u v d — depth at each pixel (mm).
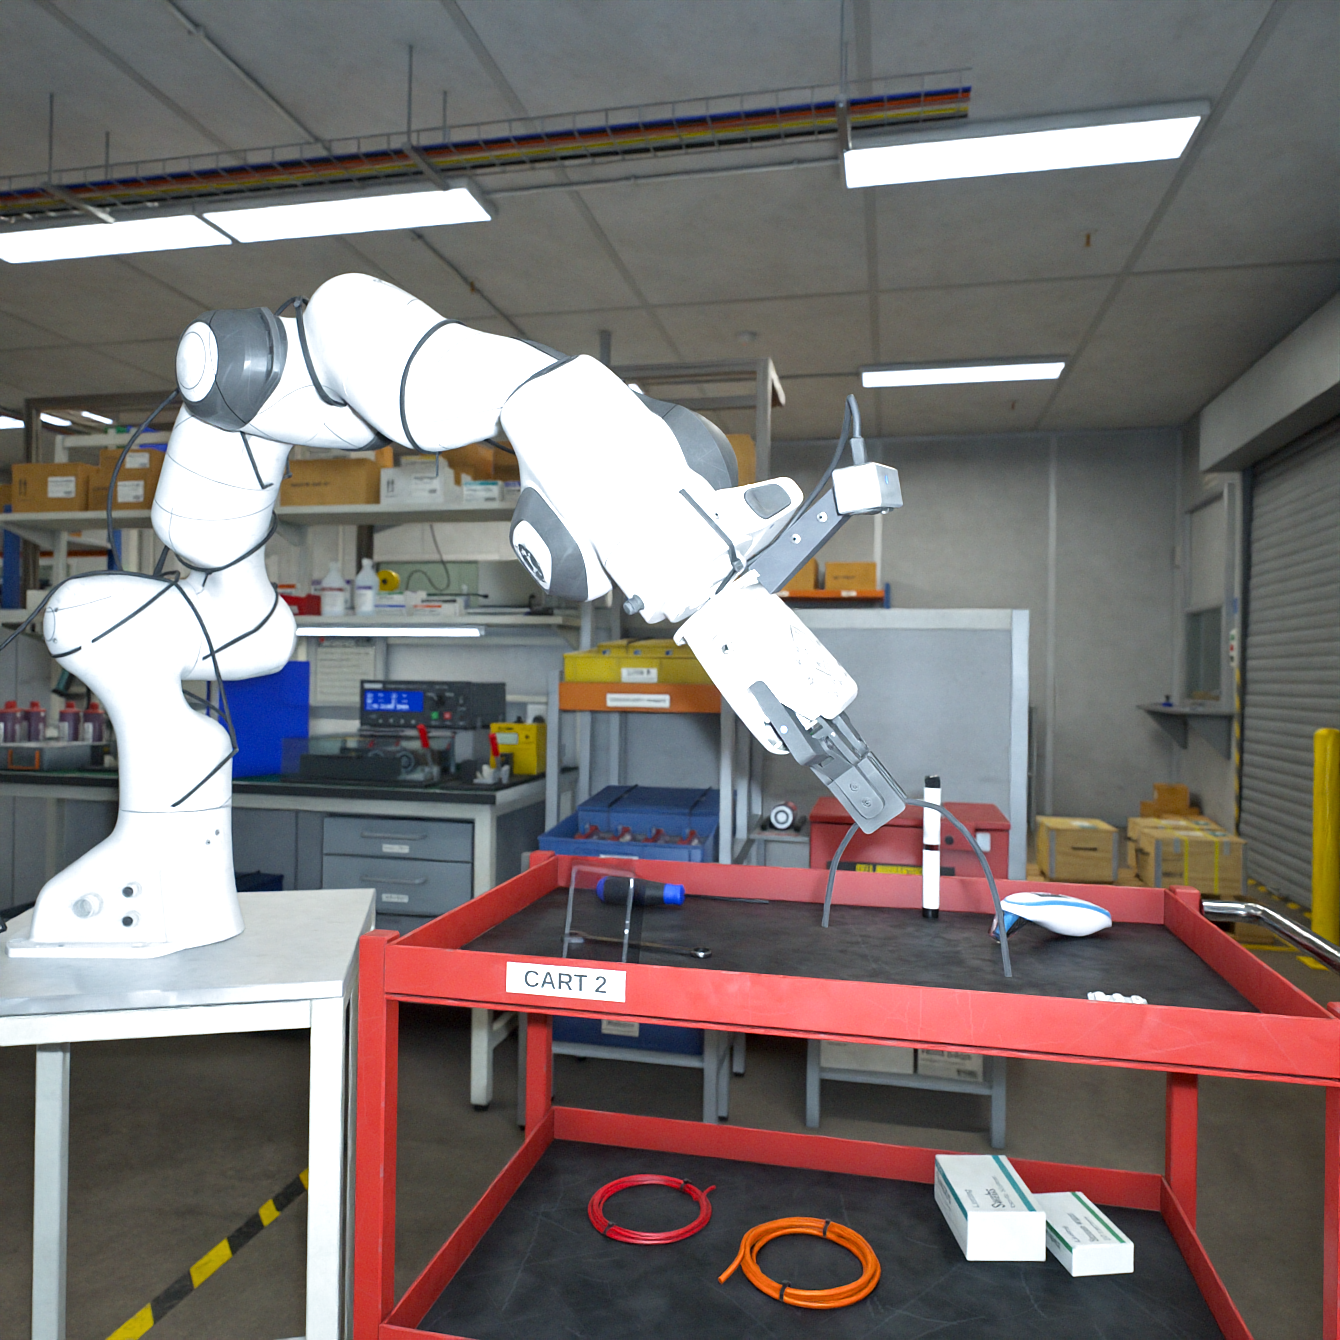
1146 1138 2363
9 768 2750
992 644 2899
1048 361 5783
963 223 4126
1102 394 6546
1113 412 6978
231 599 1049
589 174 3768
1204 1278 948
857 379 6297
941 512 7696
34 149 3645
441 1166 2179
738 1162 1200
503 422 654
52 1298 1213
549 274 4715
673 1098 2548
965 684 2915
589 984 793
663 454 625
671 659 2454
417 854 2503
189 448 962
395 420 806
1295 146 3499
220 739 1070
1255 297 4869
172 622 1024
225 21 2909
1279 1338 1647
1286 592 5263
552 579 694
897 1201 1116
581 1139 1248
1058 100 3243
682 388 6550
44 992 880
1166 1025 702
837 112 2769
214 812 1062
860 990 747
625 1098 2544
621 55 3042
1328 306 4184
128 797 1034
